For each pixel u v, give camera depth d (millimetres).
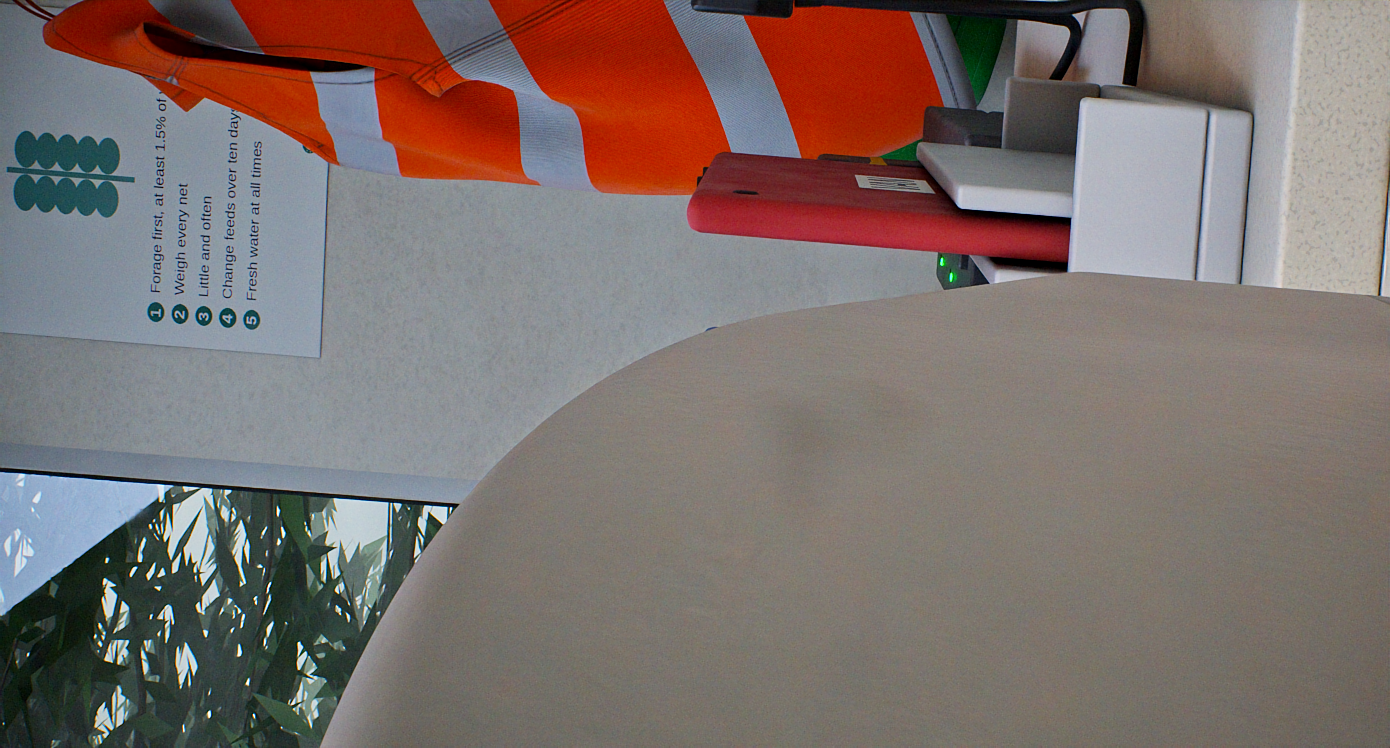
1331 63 712
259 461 2362
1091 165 764
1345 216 717
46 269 2335
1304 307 92
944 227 780
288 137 2326
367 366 2354
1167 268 768
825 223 778
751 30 1740
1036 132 1035
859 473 52
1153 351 70
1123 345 71
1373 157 716
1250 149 766
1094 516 50
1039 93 1033
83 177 2326
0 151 2322
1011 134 1035
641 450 52
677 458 52
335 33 1742
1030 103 1033
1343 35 711
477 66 1716
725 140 1740
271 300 2343
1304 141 715
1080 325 77
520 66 1718
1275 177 727
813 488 51
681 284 2352
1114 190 765
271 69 1741
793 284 2354
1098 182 765
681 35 1737
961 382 61
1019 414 58
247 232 2335
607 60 1723
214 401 2354
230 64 1738
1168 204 766
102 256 2335
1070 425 58
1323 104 714
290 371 2353
